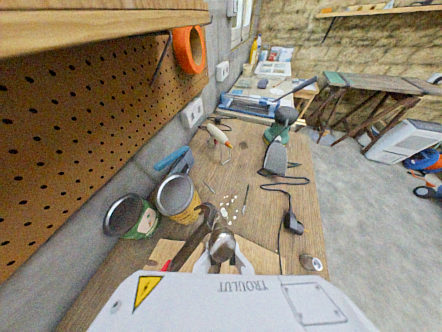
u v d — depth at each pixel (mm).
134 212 255
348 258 891
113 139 223
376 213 1068
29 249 156
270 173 425
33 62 123
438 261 835
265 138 508
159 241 292
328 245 952
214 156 496
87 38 73
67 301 247
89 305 248
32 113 131
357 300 757
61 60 141
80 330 226
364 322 58
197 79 440
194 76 417
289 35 1349
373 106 1436
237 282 84
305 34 1285
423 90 924
